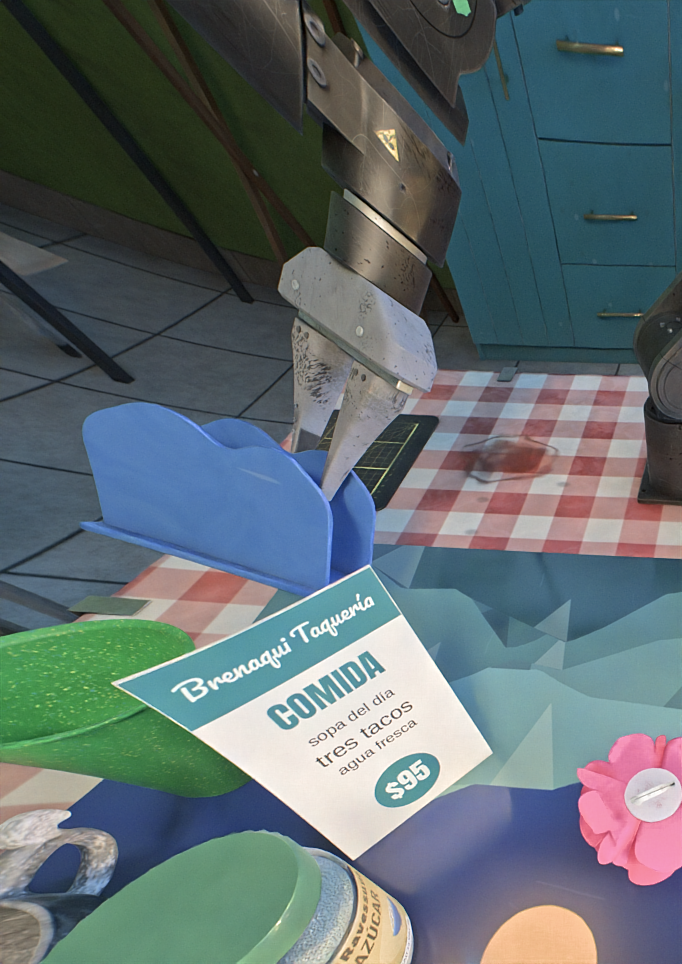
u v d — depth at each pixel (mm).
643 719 449
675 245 2058
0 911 342
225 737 309
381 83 388
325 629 319
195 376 2294
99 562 1699
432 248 419
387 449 683
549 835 395
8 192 2768
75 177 2677
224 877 265
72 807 425
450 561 566
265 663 306
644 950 350
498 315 2264
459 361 2422
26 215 2786
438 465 666
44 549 1722
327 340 448
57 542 1740
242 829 407
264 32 370
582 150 1909
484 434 703
